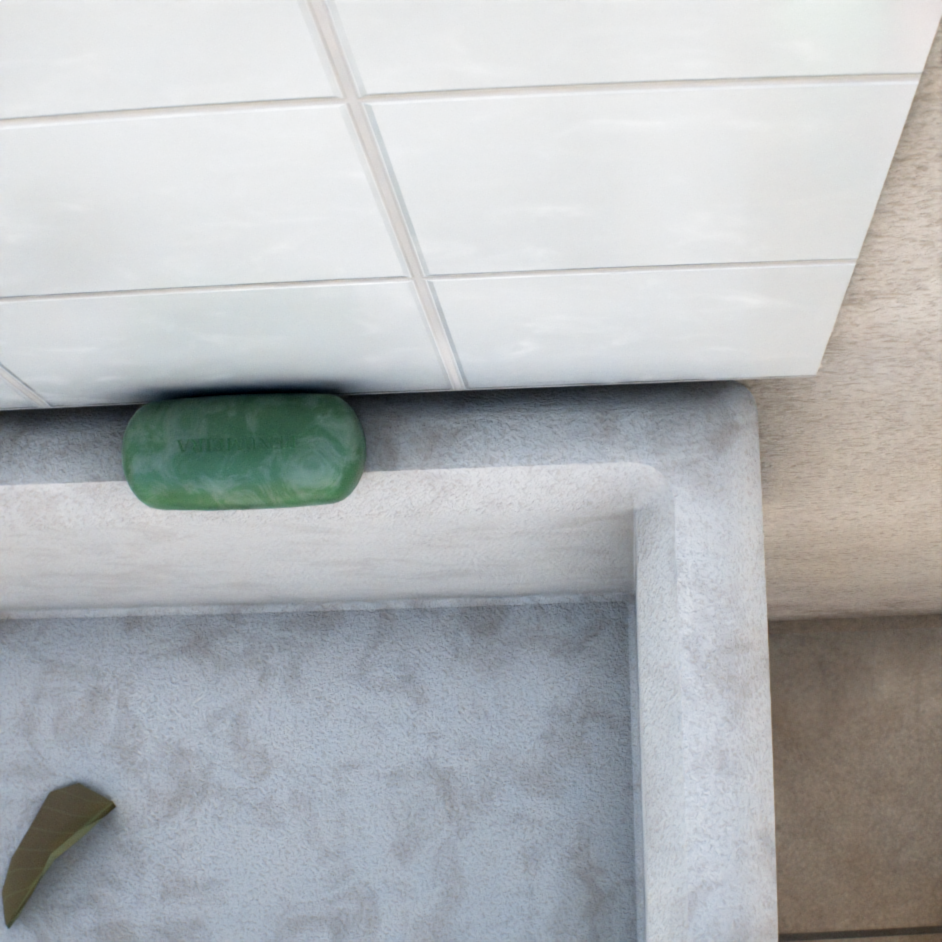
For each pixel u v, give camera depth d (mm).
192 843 1013
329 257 601
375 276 622
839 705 1592
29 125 486
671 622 757
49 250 585
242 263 604
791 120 496
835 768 1584
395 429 774
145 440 749
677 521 760
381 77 464
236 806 1014
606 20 435
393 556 884
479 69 461
